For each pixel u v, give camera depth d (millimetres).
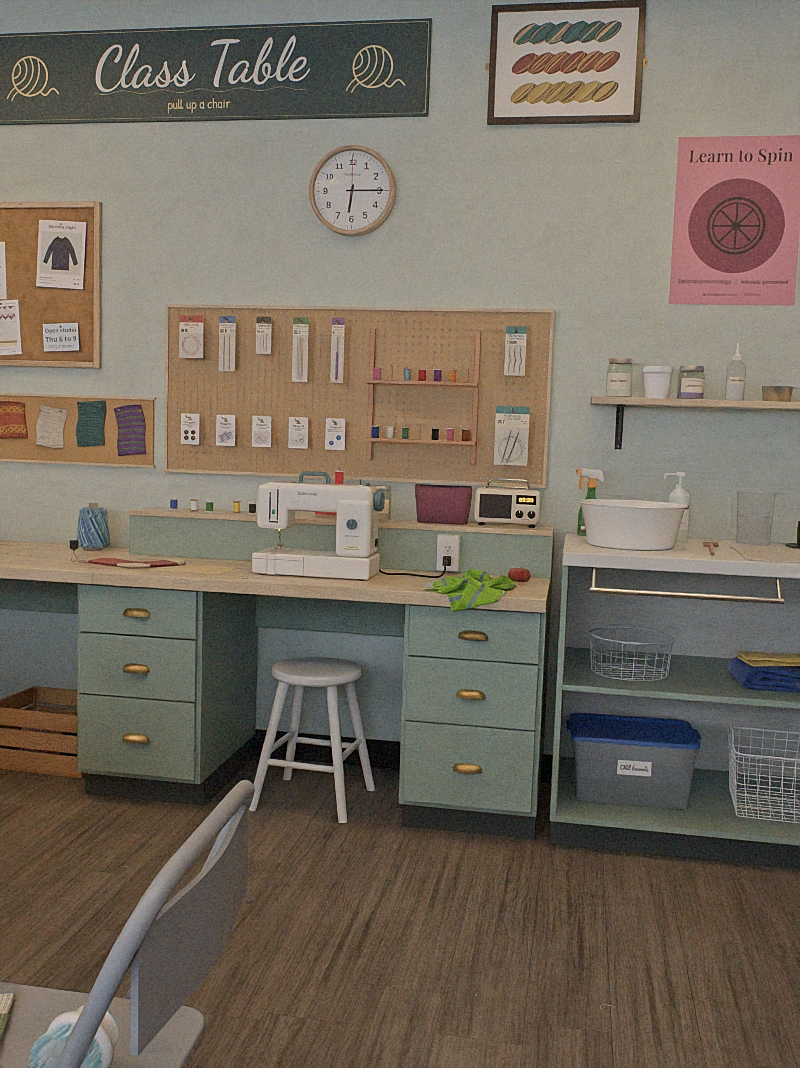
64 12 3659
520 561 3347
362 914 2577
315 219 3569
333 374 3555
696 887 2799
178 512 3537
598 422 3463
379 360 3559
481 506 3419
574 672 3144
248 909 2583
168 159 3642
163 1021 1021
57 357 3769
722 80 3295
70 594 3809
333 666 3342
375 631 3616
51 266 3731
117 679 3212
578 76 3363
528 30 3377
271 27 3522
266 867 2833
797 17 3239
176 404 3704
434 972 2312
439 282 3513
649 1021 2146
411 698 3050
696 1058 2023
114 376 3753
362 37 3471
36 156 3727
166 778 3232
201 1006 2145
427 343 3524
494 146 3439
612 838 3030
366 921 2541
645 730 3201
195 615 3147
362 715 3705
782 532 3391
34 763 3521
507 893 2723
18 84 3701
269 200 3591
